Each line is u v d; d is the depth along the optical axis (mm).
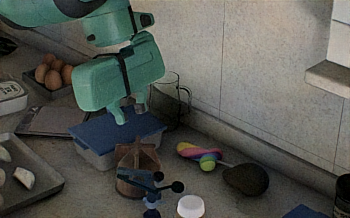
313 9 1156
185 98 1502
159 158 1382
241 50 1319
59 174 1290
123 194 1259
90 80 1013
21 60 1813
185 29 1419
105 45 1058
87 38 1043
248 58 1313
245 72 1333
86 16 1041
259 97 1329
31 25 1026
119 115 1090
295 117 1277
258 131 1366
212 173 1334
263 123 1347
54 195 1264
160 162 1368
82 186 1291
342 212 1150
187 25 1410
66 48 1769
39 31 1875
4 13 1009
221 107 1423
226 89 1391
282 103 1289
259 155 1363
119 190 1268
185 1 1388
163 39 1485
